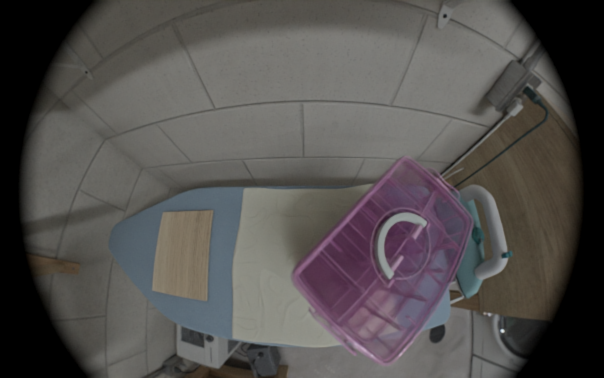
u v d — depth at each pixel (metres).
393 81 0.256
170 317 0.253
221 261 0.315
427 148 0.429
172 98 0.277
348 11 0.156
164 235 0.332
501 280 0.244
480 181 0.357
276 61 0.236
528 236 0.191
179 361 0.474
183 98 0.283
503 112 0.199
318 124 0.378
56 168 0.183
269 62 0.237
